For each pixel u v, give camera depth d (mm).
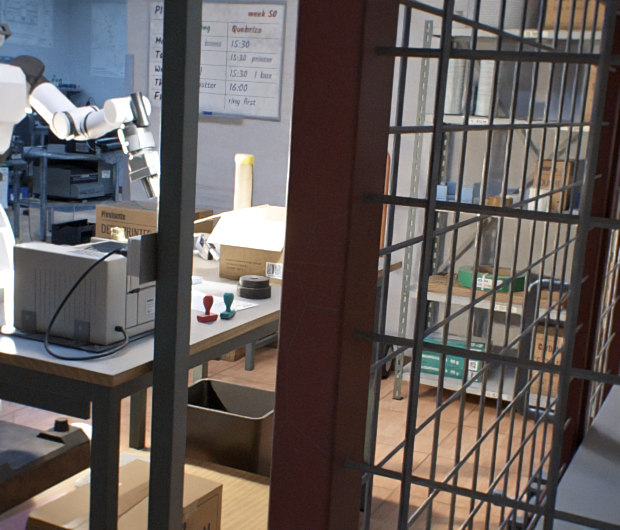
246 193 2936
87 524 2003
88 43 11252
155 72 5041
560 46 4150
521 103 4257
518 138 4286
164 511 1763
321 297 325
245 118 4863
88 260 1777
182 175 1637
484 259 4438
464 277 4132
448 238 4497
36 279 1838
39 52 10924
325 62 311
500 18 512
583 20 731
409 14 380
